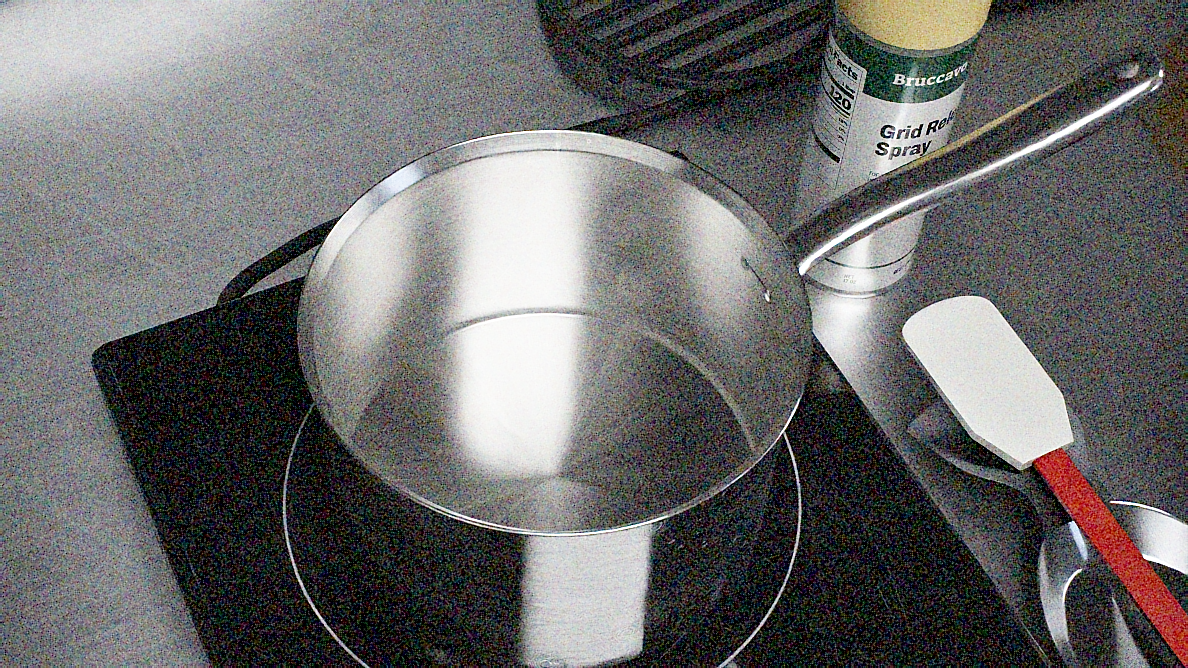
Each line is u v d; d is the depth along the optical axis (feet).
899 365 2.603
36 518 2.369
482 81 2.951
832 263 2.633
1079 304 2.695
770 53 3.027
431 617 1.966
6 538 2.348
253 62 2.955
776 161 2.862
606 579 1.834
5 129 2.830
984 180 2.051
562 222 2.194
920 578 2.127
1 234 2.688
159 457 2.189
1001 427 2.411
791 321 1.950
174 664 2.241
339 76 2.943
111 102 2.879
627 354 2.305
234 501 2.153
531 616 1.889
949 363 2.471
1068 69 3.035
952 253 2.750
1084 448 2.432
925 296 2.691
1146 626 2.334
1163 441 2.536
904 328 2.504
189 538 2.117
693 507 1.753
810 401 2.290
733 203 2.030
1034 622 2.336
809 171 2.553
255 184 2.777
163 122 2.856
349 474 1.869
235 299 2.357
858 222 2.019
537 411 2.240
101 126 2.844
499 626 1.919
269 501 2.155
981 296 2.696
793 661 2.047
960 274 2.723
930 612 2.097
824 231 2.023
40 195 2.742
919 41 2.246
